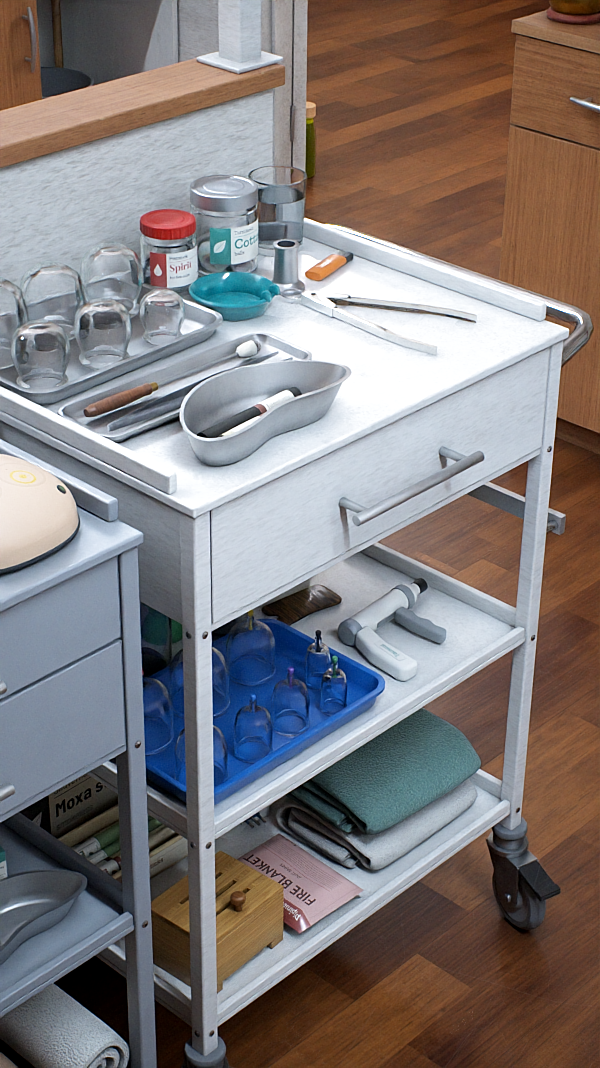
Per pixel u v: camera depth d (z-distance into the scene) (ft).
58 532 5.474
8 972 6.129
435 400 6.488
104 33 15.809
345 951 8.121
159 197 7.478
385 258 7.442
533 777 9.202
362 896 7.549
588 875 8.575
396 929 8.245
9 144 6.781
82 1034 6.565
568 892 8.472
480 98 18.827
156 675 7.155
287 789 6.725
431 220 15.837
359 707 7.059
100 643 5.679
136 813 6.102
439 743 7.899
